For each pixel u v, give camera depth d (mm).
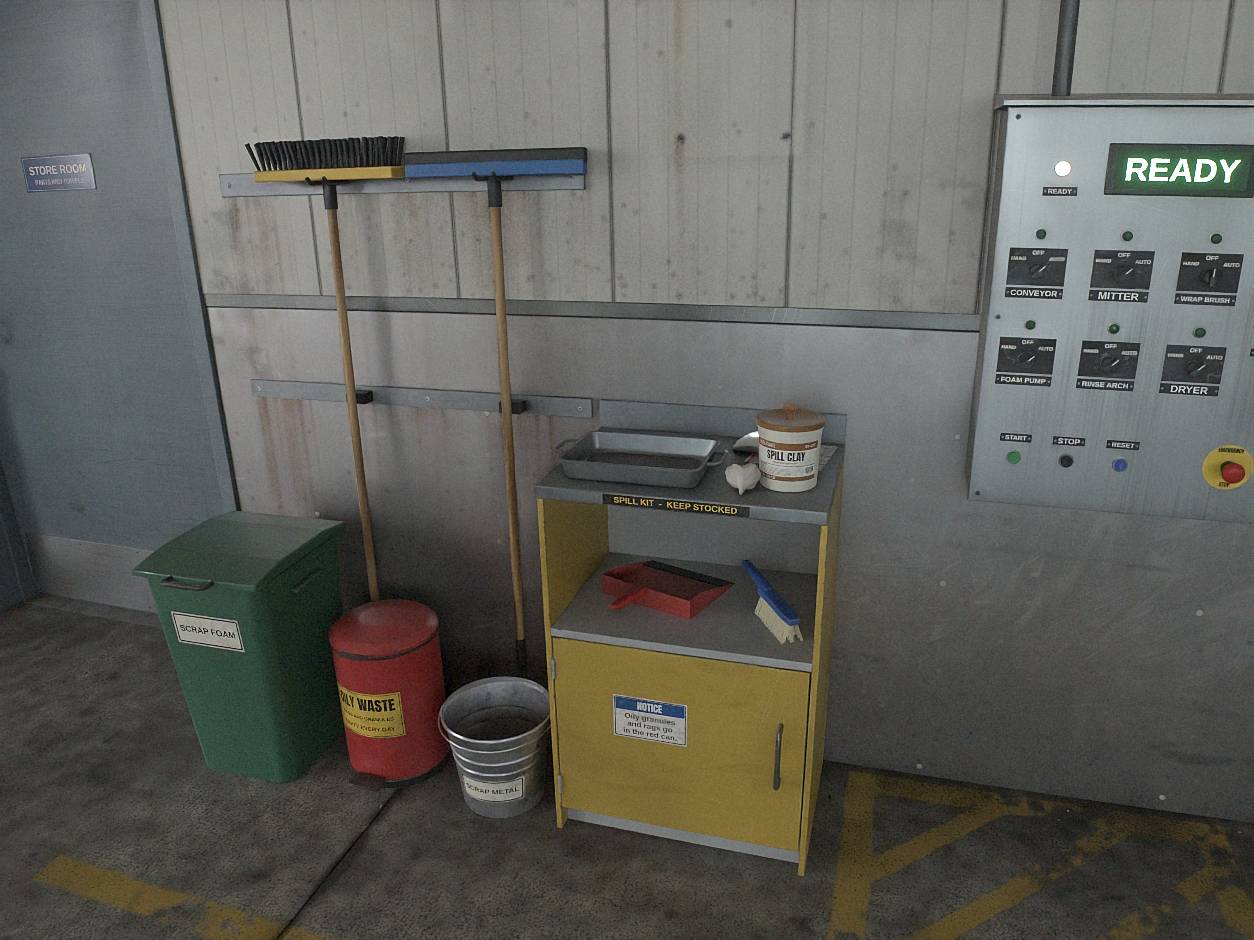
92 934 1847
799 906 1911
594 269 2114
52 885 1978
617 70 1947
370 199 2224
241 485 2658
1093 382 1684
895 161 1844
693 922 1878
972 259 1862
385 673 2191
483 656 2599
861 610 2201
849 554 2162
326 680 2425
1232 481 1628
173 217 2400
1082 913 1859
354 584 2654
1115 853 2018
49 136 2649
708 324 2077
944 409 1982
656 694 1944
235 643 2164
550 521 1917
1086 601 2028
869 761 2337
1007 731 2193
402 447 2441
